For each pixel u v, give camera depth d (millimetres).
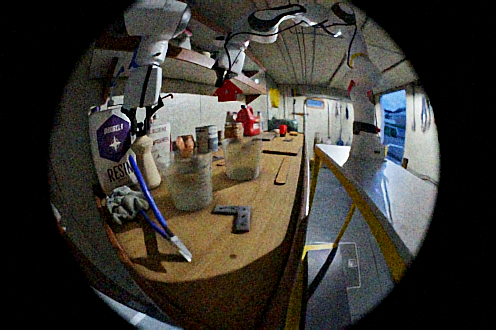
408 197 110
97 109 181
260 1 328
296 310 337
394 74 550
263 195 280
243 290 92
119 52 145
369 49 460
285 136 1121
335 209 1479
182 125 693
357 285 414
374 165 304
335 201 1649
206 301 75
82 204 196
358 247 783
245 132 1125
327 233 1126
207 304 71
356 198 215
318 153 574
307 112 2739
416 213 68
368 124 325
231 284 100
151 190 297
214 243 161
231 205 250
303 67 1543
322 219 1359
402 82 567
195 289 88
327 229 1182
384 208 120
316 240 1076
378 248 628
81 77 120
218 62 357
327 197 1785
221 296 83
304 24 270
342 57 858
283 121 1589
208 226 194
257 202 256
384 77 760
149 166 292
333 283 383
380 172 247
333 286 364
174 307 54
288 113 2933
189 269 114
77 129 171
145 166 283
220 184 334
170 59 328
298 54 1139
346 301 235
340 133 2536
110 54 128
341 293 297
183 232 176
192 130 772
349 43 241
